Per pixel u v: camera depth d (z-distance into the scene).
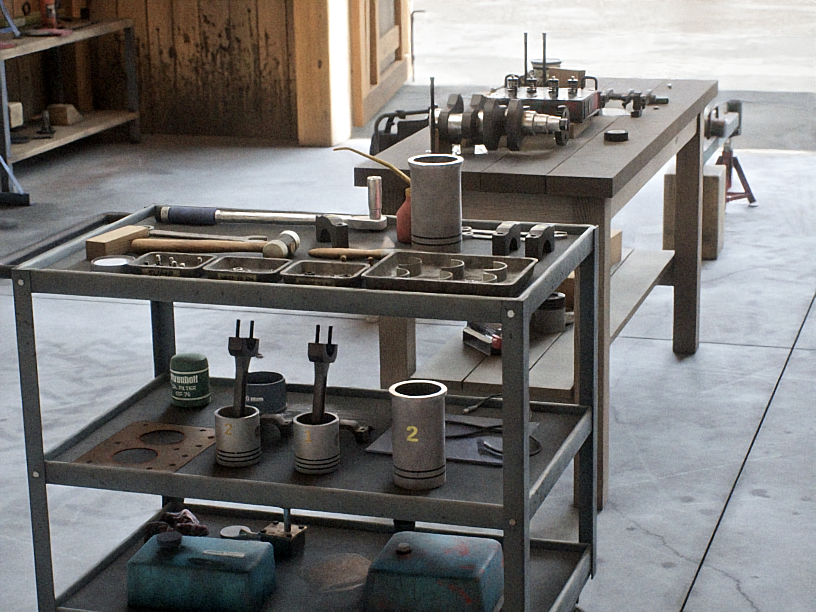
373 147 6.293
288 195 7.873
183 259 3.211
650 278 5.197
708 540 4.105
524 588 3.023
